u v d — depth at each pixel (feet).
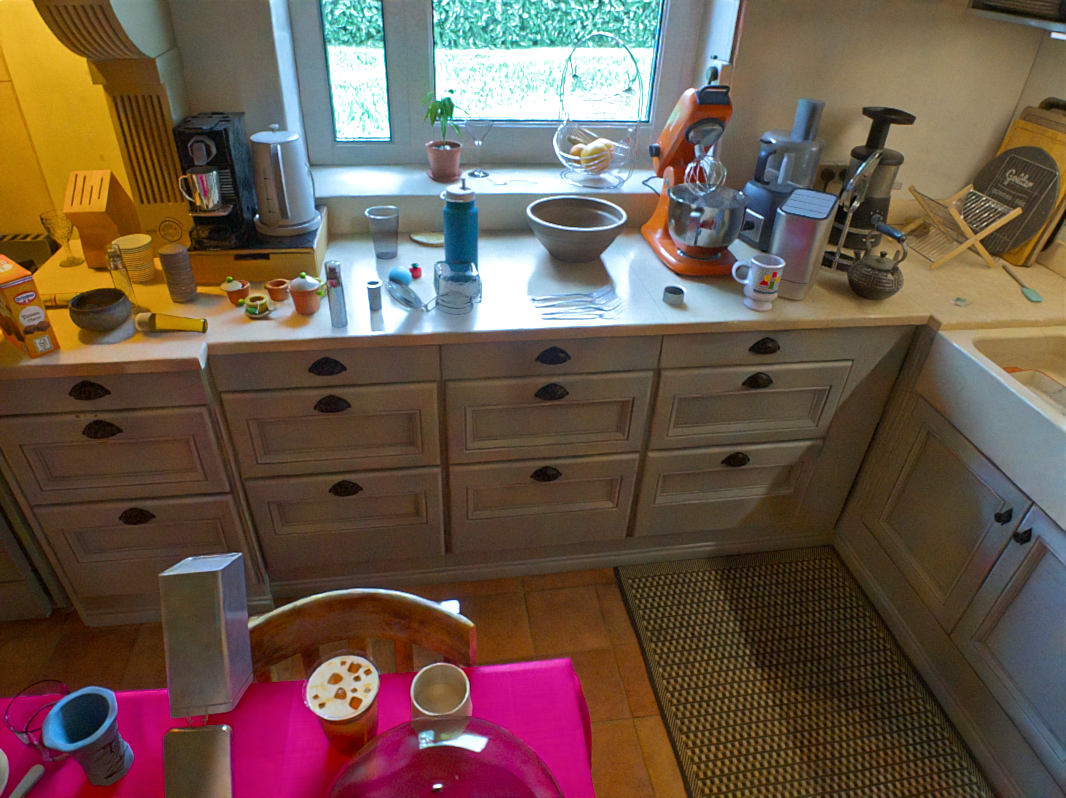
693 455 6.377
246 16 5.609
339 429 5.649
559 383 5.661
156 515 5.583
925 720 5.799
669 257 6.282
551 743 3.070
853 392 6.317
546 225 5.992
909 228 7.085
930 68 6.761
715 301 5.810
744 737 5.633
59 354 4.703
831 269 6.396
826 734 5.674
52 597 6.039
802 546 7.466
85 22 4.463
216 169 5.333
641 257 6.534
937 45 6.637
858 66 6.644
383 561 6.624
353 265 6.115
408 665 3.656
